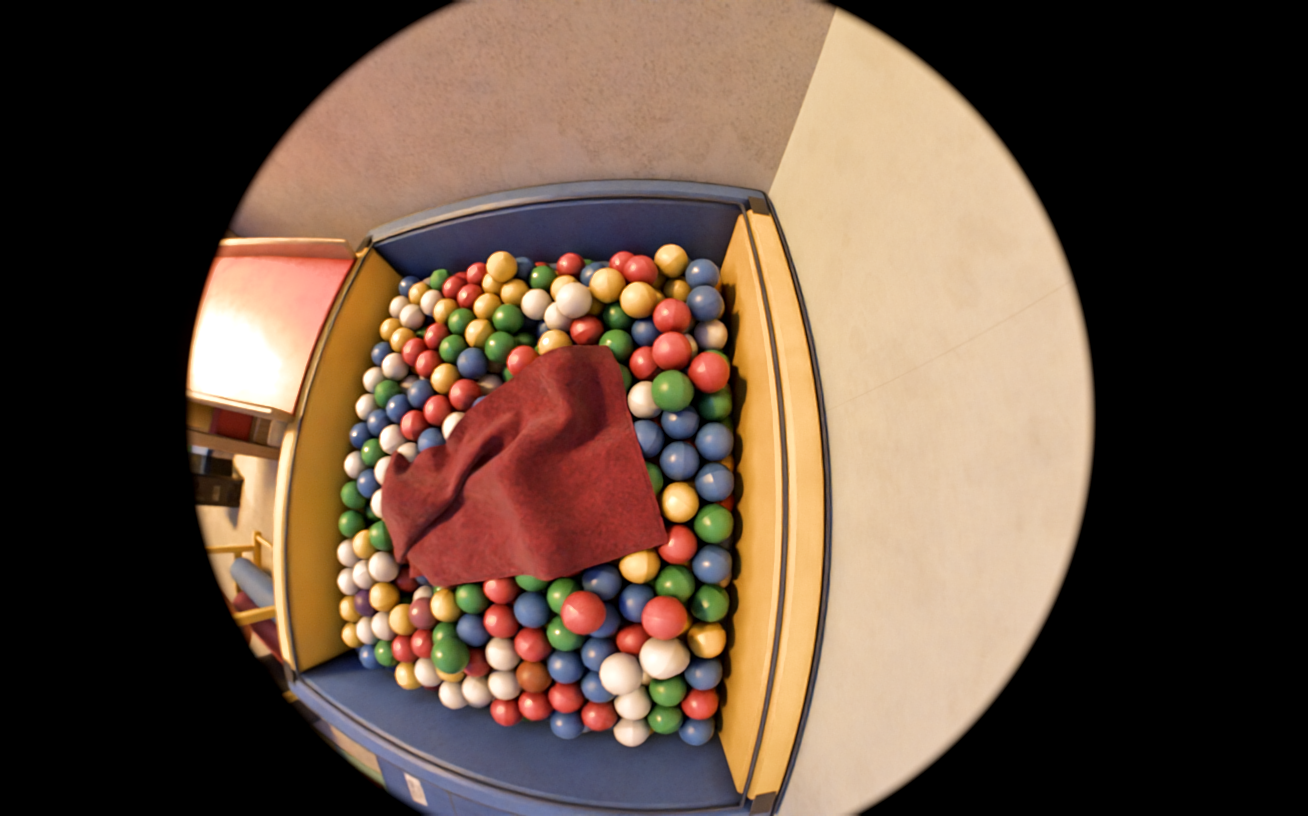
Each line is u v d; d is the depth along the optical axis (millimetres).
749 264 477
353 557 430
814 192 357
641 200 517
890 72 120
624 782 270
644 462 472
